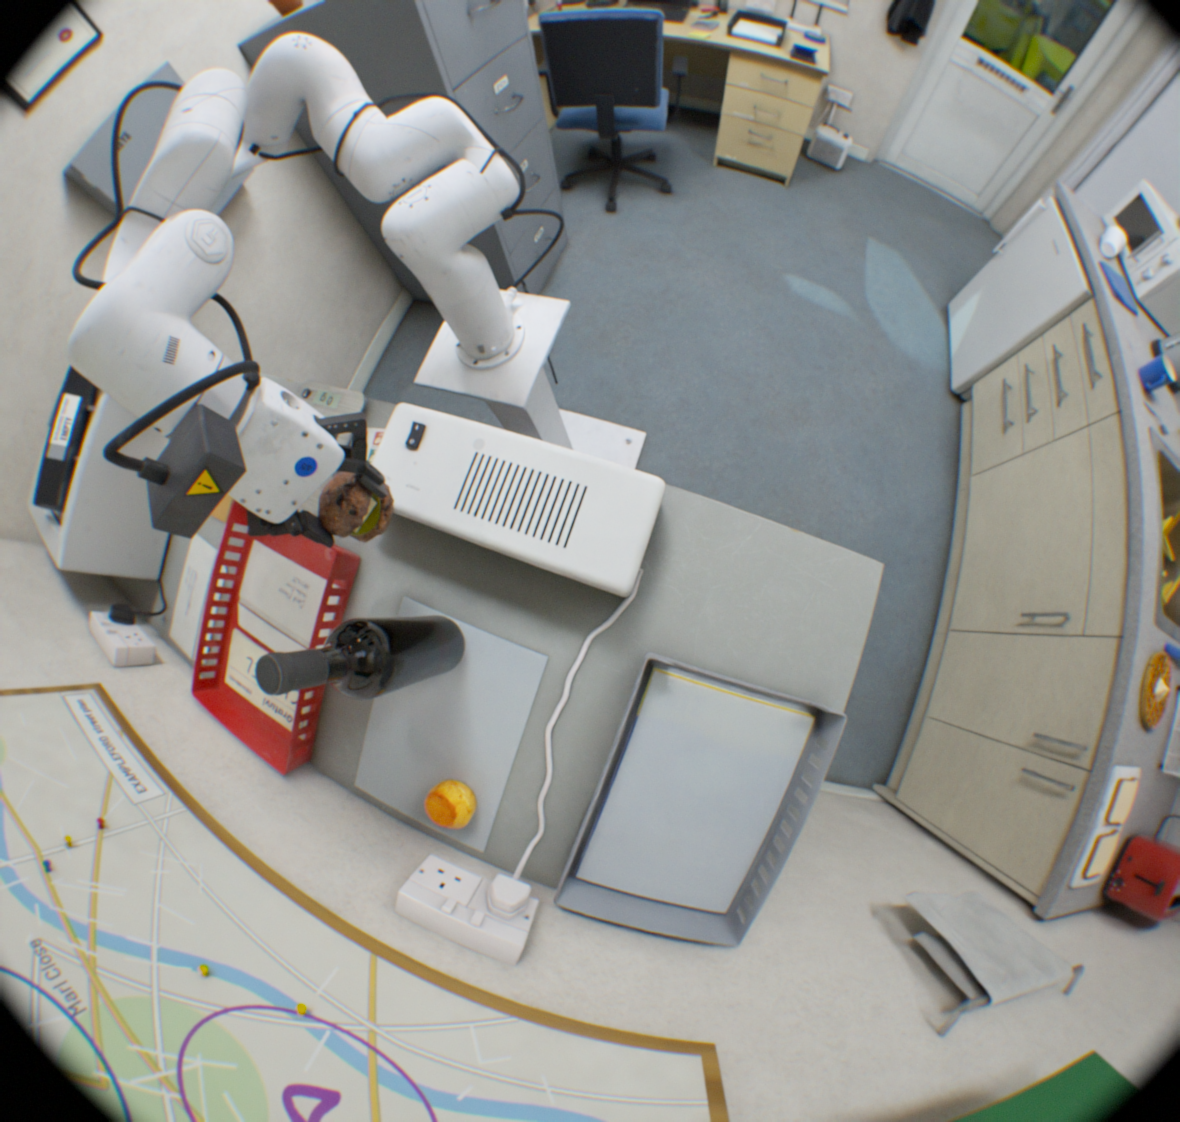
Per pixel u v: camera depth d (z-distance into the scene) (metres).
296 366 1.185
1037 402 0.911
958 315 1.383
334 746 0.503
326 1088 0.091
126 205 0.349
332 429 0.304
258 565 0.540
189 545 0.565
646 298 1.571
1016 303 0.974
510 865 0.470
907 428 1.444
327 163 0.838
